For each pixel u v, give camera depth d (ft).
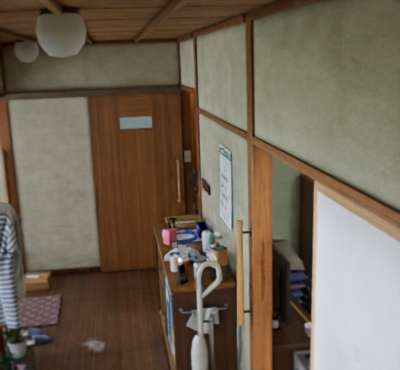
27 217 20.064
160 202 20.509
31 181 19.800
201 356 11.281
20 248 10.575
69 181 20.017
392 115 4.863
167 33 15.989
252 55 9.474
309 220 16.414
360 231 5.753
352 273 6.026
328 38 6.176
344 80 5.830
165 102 19.722
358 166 5.636
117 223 20.427
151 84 19.714
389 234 5.121
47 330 16.376
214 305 12.006
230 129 11.627
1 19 9.007
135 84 19.625
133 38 18.414
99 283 19.803
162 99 19.681
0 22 9.606
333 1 5.959
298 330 12.626
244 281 11.460
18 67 18.870
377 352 5.520
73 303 18.236
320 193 6.842
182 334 12.041
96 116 19.448
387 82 4.909
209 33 13.532
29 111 19.252
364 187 5.529
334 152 6.240
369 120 5.317
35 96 18.938
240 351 12.362
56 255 20.549
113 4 7.426
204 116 15.148
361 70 5.411
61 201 20.132
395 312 5.095
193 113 36.928
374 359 5.598
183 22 11.525
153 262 20.989
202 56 14.801
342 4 5.734
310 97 6.883
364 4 5.237
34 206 20.016
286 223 17.340
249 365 11.508
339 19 5.839
